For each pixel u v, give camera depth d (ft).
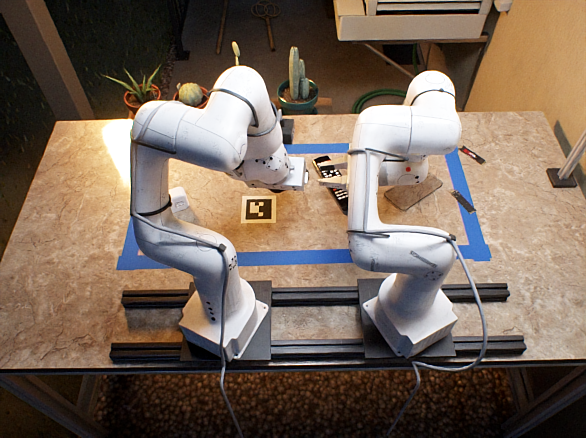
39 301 3.502
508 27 5.651
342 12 5.909
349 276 3.580
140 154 2.315
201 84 9.009
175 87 8.972
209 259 2.495
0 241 6.983
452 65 7.679
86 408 4.841
